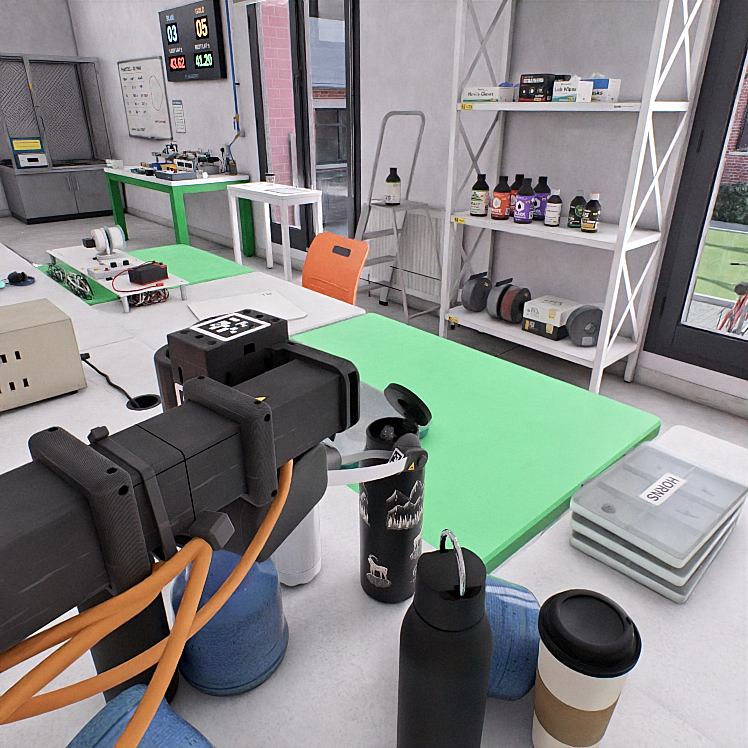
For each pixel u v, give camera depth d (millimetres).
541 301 2995
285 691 597
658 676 635
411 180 3548
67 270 2206
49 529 170
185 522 214
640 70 2561
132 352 1420
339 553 782
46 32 7139
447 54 3283
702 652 663
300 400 251
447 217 3068
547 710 500
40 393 1158
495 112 3161
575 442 1078
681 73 2446
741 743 568
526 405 1212
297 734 556
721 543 806
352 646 647
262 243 5380
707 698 612
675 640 678
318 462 320
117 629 504
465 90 2782
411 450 539
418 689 420
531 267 3275
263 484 234
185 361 275
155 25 5702
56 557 174
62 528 173
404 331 1610
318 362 276
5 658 174
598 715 477
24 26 6974
